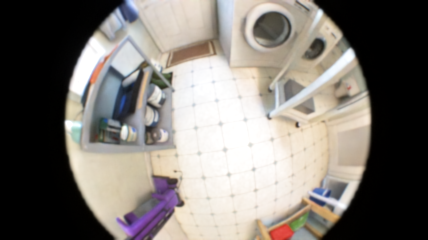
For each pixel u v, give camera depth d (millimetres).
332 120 548
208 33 926
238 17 317
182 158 735
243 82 854
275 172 662
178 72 933
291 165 659
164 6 286
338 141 433
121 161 381
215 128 775
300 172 627
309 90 256
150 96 588
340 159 337
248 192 642
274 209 561
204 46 1017
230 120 782
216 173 698
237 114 790
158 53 963
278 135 731
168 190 536
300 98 327
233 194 647
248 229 518
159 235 233
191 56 977
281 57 677
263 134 742
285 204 558
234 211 602
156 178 625
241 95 825
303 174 615
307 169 620
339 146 400
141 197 422
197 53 986
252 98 814
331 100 761
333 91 797
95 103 187
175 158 737
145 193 492
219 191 661
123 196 255
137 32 382
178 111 825
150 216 219
